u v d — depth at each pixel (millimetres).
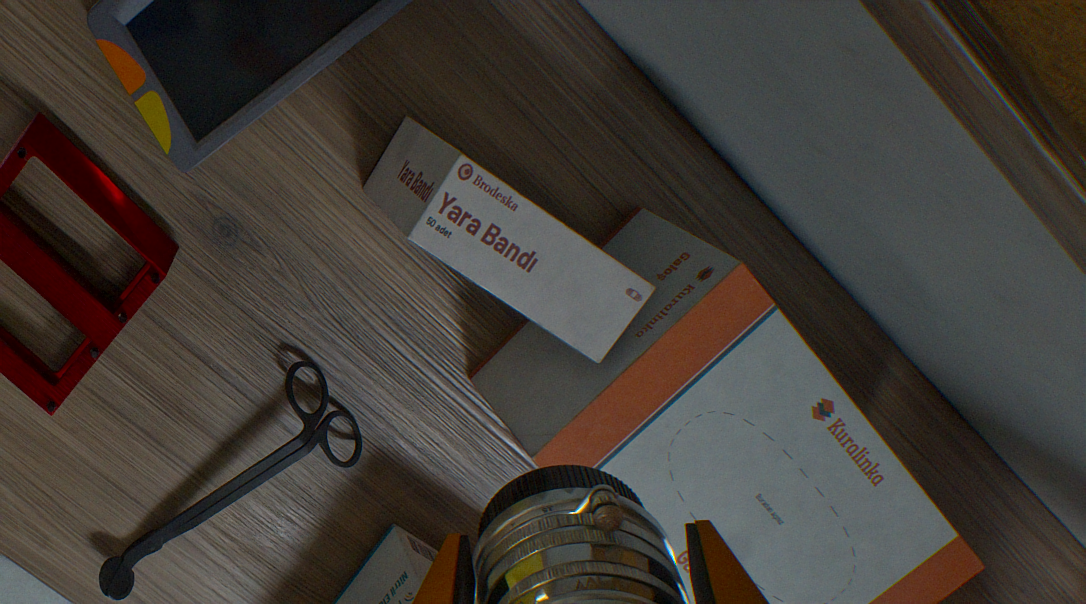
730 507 465
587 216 501
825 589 483
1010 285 345
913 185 338
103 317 501
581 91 477
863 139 339
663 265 456
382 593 551
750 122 415
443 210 414
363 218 502
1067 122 217
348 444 554
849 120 334
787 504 464
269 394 542
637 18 417
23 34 468
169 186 497
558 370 475
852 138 345
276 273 515
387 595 545
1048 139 219
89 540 581
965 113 230
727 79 393
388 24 465
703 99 438
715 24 356
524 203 413
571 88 476
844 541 472
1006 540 576
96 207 478
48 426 551
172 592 595
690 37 387
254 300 521
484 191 411
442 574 227
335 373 537
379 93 478
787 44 323
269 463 536
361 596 569
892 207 370
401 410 546
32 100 480
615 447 453
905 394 539
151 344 531
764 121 401
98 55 472
